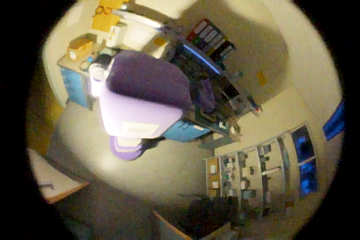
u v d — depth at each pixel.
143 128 0.472
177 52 1.000
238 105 1.453
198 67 0.767
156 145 1.668
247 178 1.454
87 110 1.056
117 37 0.628
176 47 0.979
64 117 0.690
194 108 1.321
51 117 0.453
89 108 1.037
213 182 1.736
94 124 1.086
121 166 1.132
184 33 0.817
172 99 0.362
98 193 0.693
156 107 0.345
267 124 1.506
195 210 1.023
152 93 0.310
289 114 1.102
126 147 0.951
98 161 0.928
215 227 1.061
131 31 0.712
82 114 0.971
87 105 0.954
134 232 0.617
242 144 1.880
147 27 0.711
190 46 0.743
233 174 1.759
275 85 1.242
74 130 0.798
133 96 0.275
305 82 0.554
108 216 0.571
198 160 2.108
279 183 0.858
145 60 0.357
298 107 0.926
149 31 0.759
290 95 1.110
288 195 0.571
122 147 0.920
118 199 0.842
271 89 1.347
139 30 0.723
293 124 0.990
